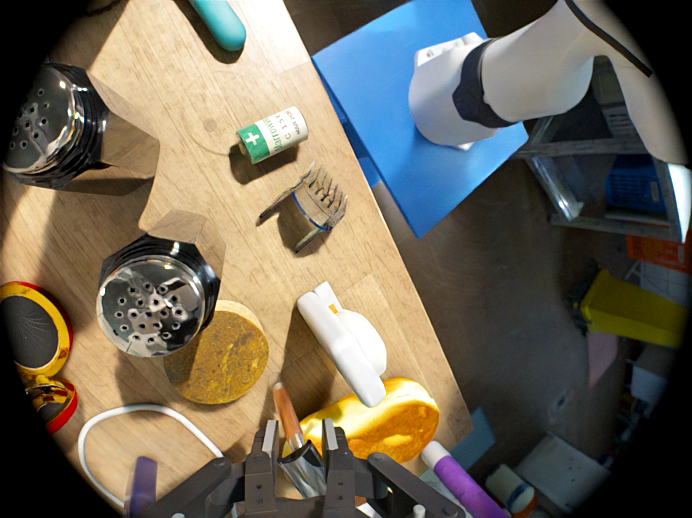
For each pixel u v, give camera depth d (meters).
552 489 1.710
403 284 0.308
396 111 0.484
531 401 1.903
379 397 0.199
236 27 0.199
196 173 0.220
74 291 0.198
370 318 0.299
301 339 0.274
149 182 0.208
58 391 0.185
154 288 0.108
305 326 0.273
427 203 0.535
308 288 0.269
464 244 1.420
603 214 1.897
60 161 0.097
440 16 0.487
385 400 0.255
